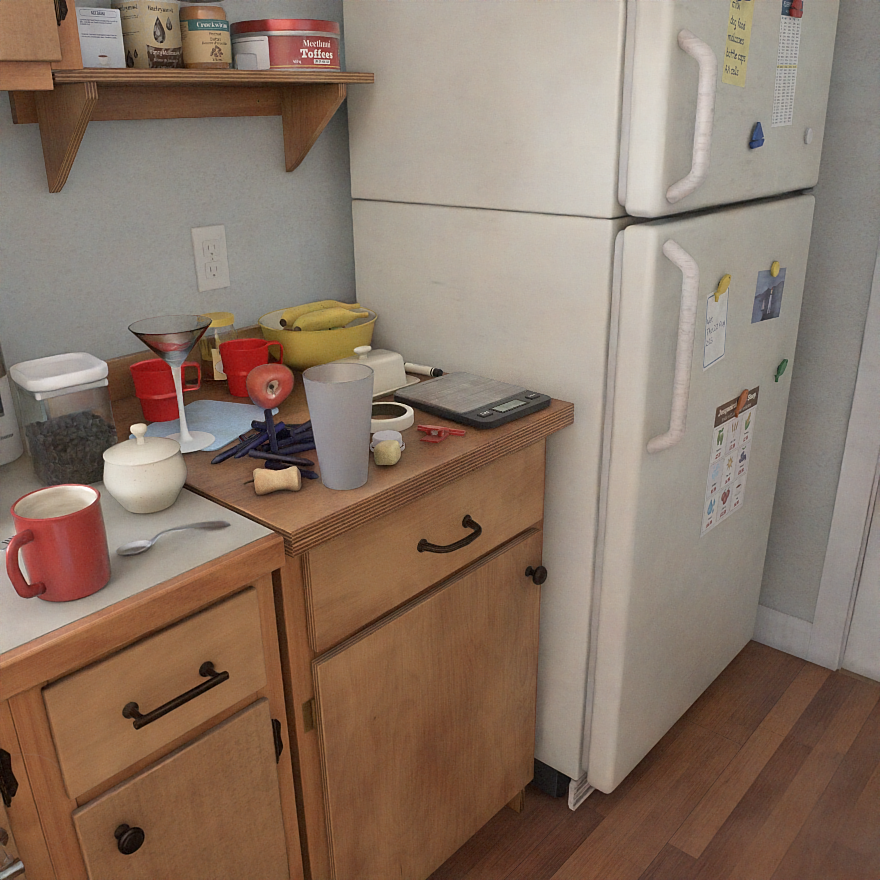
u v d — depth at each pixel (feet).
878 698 6.774
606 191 4.185
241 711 3.356
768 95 4.711
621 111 4.051
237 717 3.325
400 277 5.298
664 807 5.764
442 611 4.250
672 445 4.477
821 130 5.464
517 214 4.581
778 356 5.815
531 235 4.557
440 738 4.518
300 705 3.710
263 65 4.465
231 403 4.621
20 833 2.740
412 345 5.399
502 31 4.310
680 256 4.125
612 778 5.356
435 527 4.041
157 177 4.665
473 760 4.840
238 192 5.083
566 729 5.464
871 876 5.171
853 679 7.013
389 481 3.645
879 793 5.817
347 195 5.732
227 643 3.187
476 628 4.527
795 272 5.690
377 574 3.799
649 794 5.880
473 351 5.071
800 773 6.025
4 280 4.177
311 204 5.520
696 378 4.846
